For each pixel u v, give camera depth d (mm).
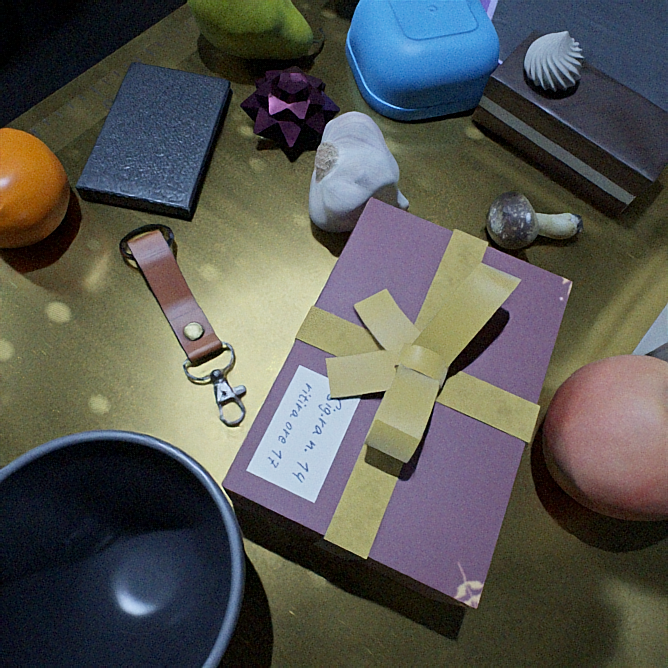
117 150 336
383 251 266
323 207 310
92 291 309
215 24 348
